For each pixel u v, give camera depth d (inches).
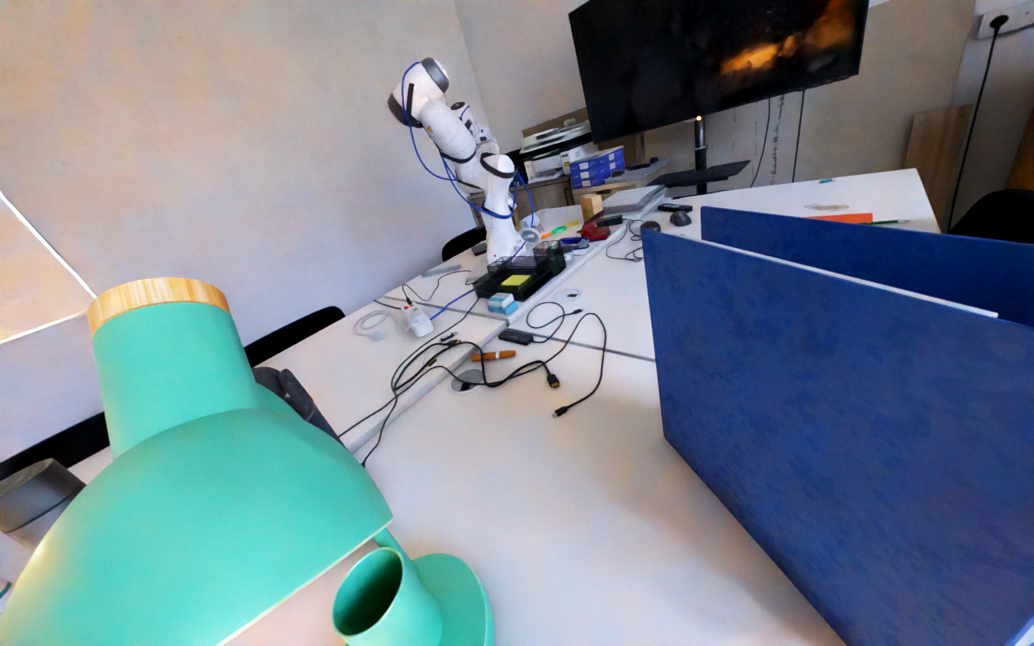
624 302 33.10
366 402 29.77
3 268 55.15
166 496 4.51
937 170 56.60
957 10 49.83
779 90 56.18
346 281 94.01
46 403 60.34
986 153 54.56
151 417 5.64
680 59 62.40
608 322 30.71
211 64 69.84
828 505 9.30
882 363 6.71
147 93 64.21
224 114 72.17
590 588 13.76
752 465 11.98
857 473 8.10
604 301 34.45
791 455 9.98
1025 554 5.63
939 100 54.27
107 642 3.59
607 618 12.78
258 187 77.76
